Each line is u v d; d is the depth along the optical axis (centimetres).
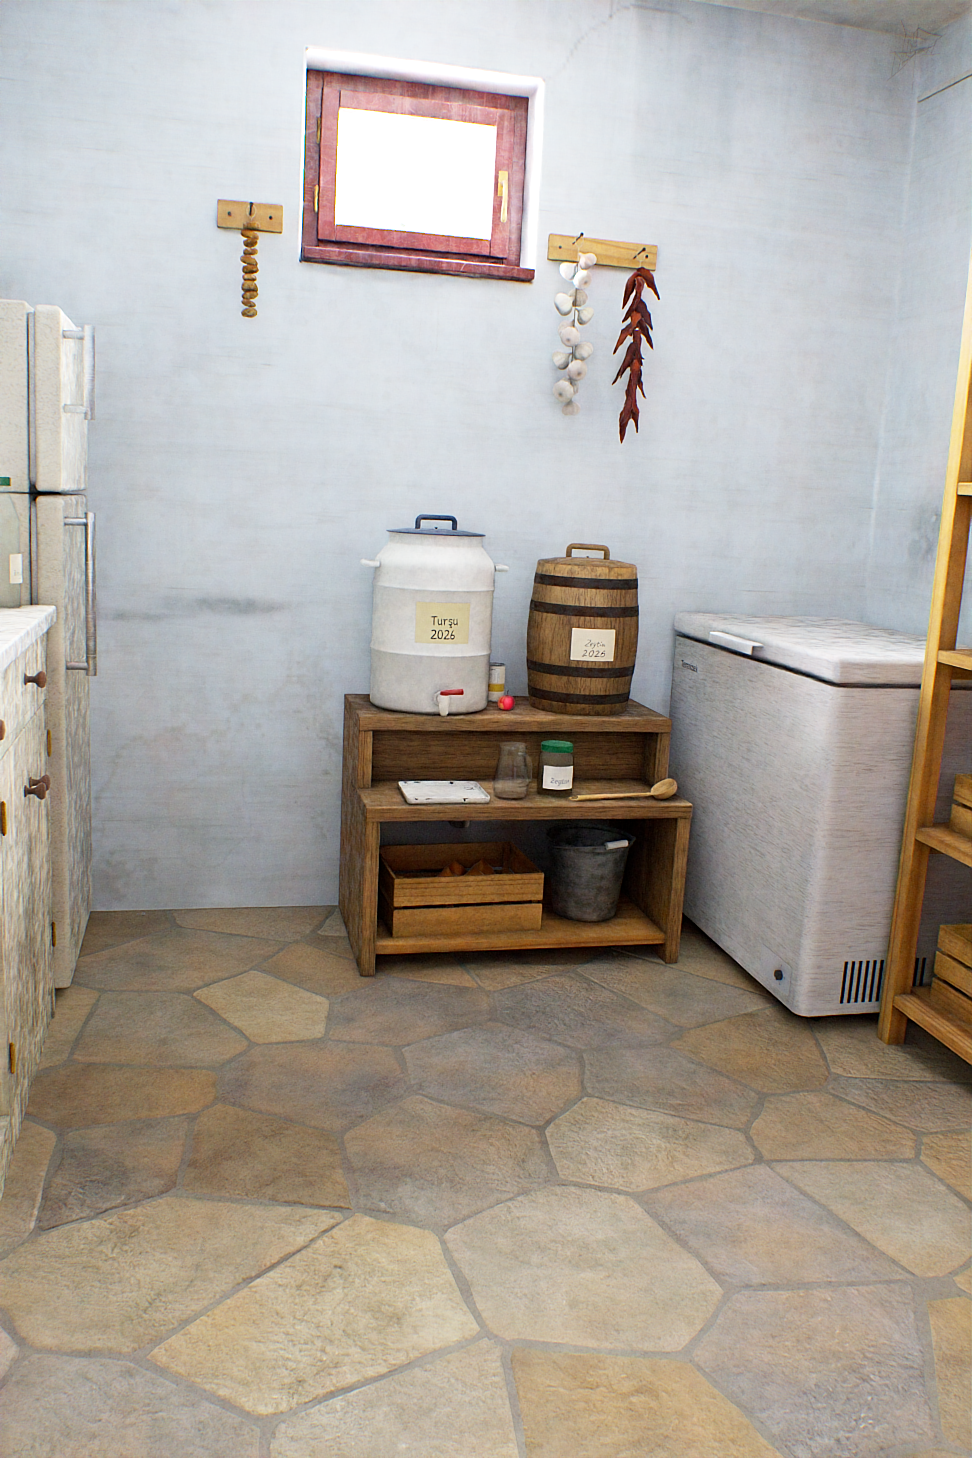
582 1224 190.7
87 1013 256.6
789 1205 198.9
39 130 277.4
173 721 312.7
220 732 316.1
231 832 322.3
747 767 289.8
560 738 312.2
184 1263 175.4
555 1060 247.2
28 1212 185.1
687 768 326.0
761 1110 230.9
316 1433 144.5
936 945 268.6
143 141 283.1
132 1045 243.1
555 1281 176.3
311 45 287.1
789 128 318.1
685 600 338.6
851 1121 227.9
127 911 318.7
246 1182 197.4
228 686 314.2
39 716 229.1
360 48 289.7
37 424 234.1
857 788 255.5
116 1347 157.0
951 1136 224.0
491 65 297.4
